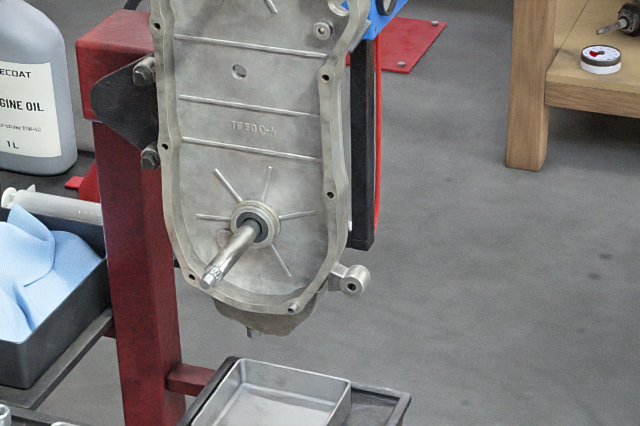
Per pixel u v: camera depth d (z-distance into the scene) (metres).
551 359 2.377
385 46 3.518
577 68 2.859
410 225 2.770
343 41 1.111
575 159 2.993
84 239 1.529
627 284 2.572
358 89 1.519
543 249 2.682
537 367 2.359
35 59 1.648
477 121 3.159
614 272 2.607
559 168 2.960
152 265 1.393
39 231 1.530
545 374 2.342
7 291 1.478
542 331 2.449
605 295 2.542
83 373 2.370
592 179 2.916
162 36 1.170
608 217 2.781
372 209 1.604
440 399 2.289
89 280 1.429
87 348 1.409
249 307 1.273
